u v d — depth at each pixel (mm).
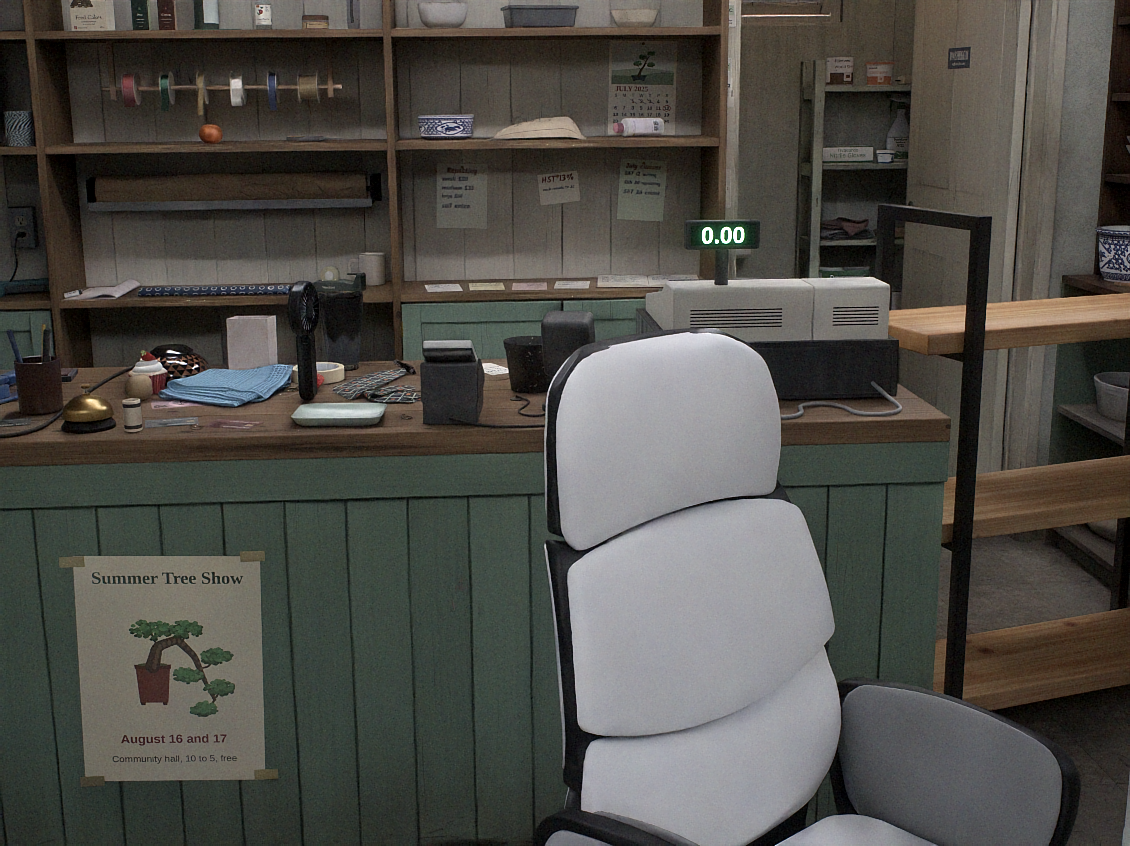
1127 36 4160
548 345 2330
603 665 1576
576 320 2309
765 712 1758
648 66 4096
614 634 1585
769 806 1752
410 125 4089
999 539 4584
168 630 2297
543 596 2331
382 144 3811
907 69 5671
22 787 2344
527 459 2263
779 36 5606
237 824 2387
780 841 1854
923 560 2364
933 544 2358
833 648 2389
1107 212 4279
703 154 4125
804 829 1799
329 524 2276
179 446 2217
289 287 3948
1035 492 3160
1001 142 4485
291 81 4037
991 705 3092
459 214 4157
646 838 1469
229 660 2316
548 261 4209
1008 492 3163
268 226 4127
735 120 4174
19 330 3834
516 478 2269
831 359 2419
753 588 1723
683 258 4236
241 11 3983
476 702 2366
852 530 2342
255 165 4084
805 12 5630
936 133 5031
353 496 2257
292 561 2286
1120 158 4243
